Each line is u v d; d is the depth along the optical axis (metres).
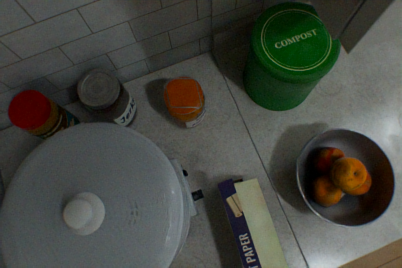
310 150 0.696
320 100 0.765
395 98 0.760
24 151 0.754
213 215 0.697
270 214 0.694
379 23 0.217
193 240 0.684
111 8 0.533
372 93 0.765
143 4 0.555
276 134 0.744
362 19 0.224
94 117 0.772
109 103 0.605
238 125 0.754
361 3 0.219
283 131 0.746
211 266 0.668
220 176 0.721
